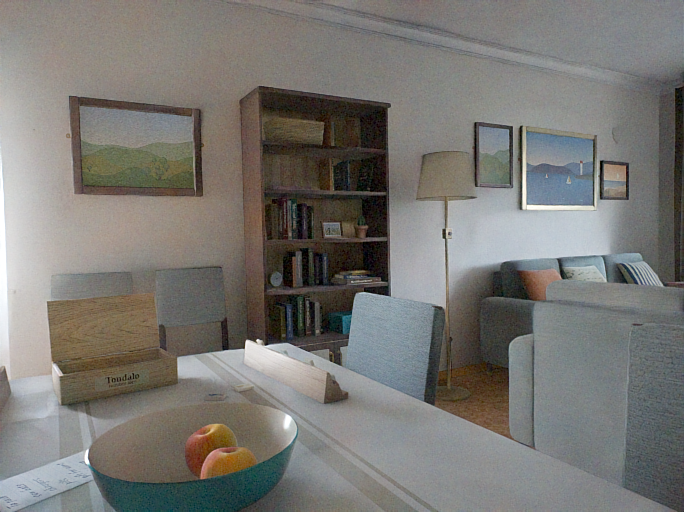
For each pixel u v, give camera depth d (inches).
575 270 157.38
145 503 21.18
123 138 105.15
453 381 147.97
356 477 27.63
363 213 133.34
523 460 29.25
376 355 51.81
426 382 44.98
